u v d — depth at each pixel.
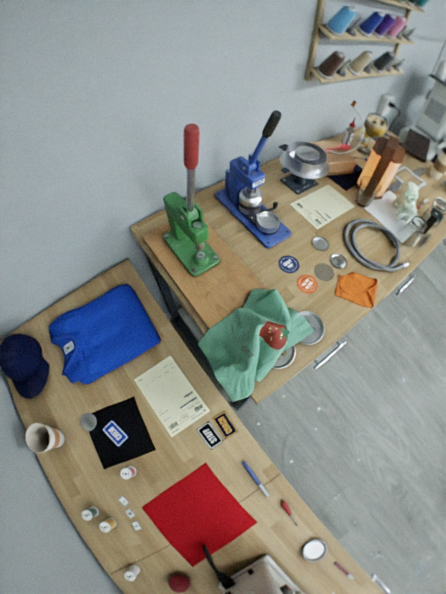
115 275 1.028
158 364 0.885
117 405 0.824
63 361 0.882
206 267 0.830
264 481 0.729
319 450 1.411
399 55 0.942
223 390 1.569
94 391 0.842
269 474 0.738
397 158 0.841
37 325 0.938
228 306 0.789
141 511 0.685
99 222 0.863
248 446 0.776
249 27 0.578
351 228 0.940
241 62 0.671
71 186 0.697
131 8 0.403
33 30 0.331
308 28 0.653
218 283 0.820
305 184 1.025
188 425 0.803
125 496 0.703
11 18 0.283
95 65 0.476
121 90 0.565
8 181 0.560
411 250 0.904
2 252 0.693
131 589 0.563
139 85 0.581
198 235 0.698
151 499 0.703
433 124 1.192
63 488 0.699
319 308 0.806
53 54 0.400
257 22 0.573
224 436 0.788
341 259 0.878
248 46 0.633
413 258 0.889
